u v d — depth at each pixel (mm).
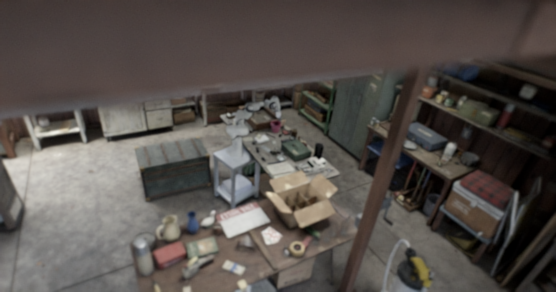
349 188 4458
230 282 2214
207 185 4177
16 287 2782
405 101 1891
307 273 3067
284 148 3700
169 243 2450
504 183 3694
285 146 3682
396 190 4431
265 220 2727
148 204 3809
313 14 411
